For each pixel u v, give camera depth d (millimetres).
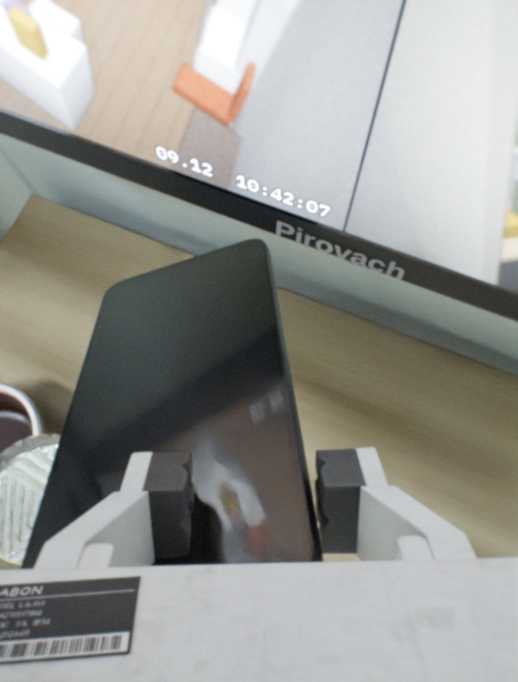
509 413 389
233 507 140
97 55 165
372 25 126
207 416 169
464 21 118
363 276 400
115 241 432
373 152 156
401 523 117
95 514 119
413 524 114
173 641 81
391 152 154
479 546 357
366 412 387
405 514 117
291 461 146
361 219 181
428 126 143
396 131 148
